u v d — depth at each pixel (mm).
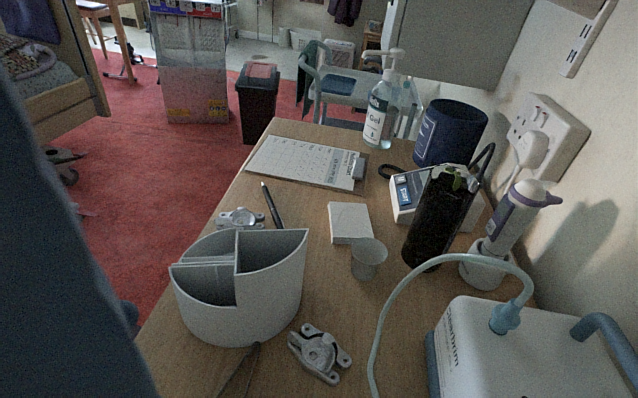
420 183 558
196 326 323
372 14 3166
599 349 282
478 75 714
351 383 324
